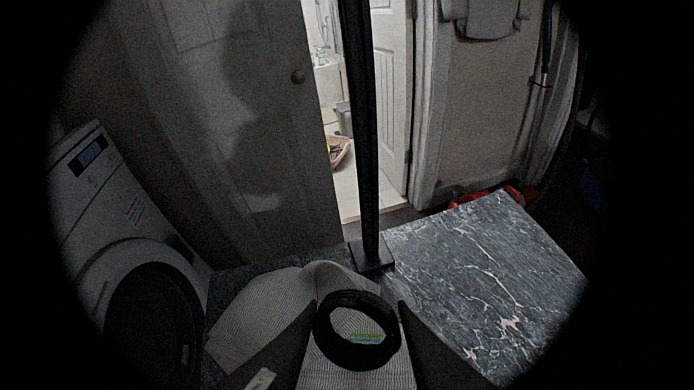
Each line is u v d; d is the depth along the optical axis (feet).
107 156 1.395
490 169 4.059
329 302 0.454
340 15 0.514
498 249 1.030
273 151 1.922
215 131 1.680
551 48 2.693
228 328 0.871
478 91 2.953
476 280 0.935
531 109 3.375
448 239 1.151
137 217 1.630
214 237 3.040
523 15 2.132
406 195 4.569
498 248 1.034
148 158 2.147
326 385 0.690
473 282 0.931
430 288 0.961
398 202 4.455
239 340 0.855
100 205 1.252
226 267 3.444
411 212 4.196
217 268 3.432
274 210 2.318
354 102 0.620
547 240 0.979
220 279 1.153
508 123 3.448
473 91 2.938
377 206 0.889
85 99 1.600
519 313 0.751
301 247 2.783
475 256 1.035
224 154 1.831
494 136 3.553
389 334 0.405
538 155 3.652
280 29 1.375
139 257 1.371
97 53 1.423
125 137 1.947
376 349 0.466
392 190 4.750
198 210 2.701
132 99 1.765
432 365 0.275
